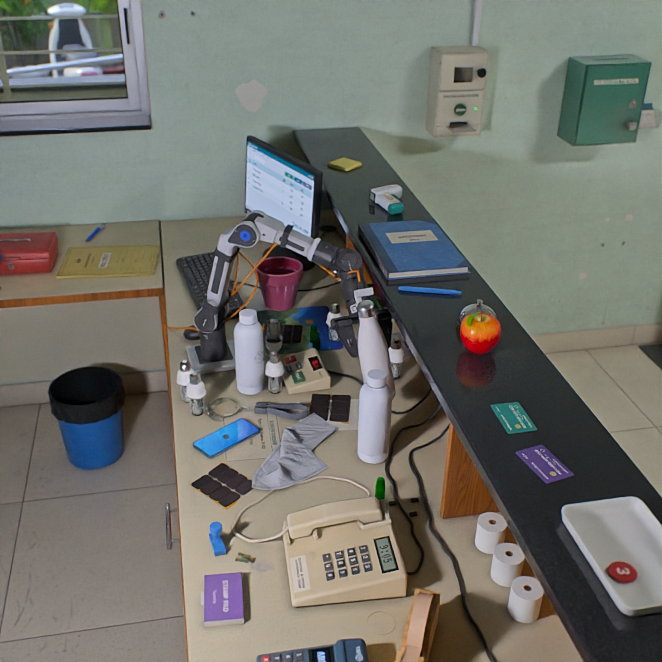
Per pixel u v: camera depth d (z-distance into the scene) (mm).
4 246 2644
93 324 3199
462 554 1604
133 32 2879
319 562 1535
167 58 2797
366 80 2965
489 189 3276
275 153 2598
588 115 3045
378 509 1585
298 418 1980
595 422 1443
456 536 1646
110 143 2901
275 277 2374
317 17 2825
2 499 2850
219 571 1560
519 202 3330
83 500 2849
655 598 1096
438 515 1698
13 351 3190
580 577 1130
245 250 2834
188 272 2634
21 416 3272
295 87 2929
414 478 1799
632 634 1048
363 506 1591
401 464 1840
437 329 1723
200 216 3099
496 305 1818
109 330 3225
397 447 1893
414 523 1677
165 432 3190
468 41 2967
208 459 1850
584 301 3637
